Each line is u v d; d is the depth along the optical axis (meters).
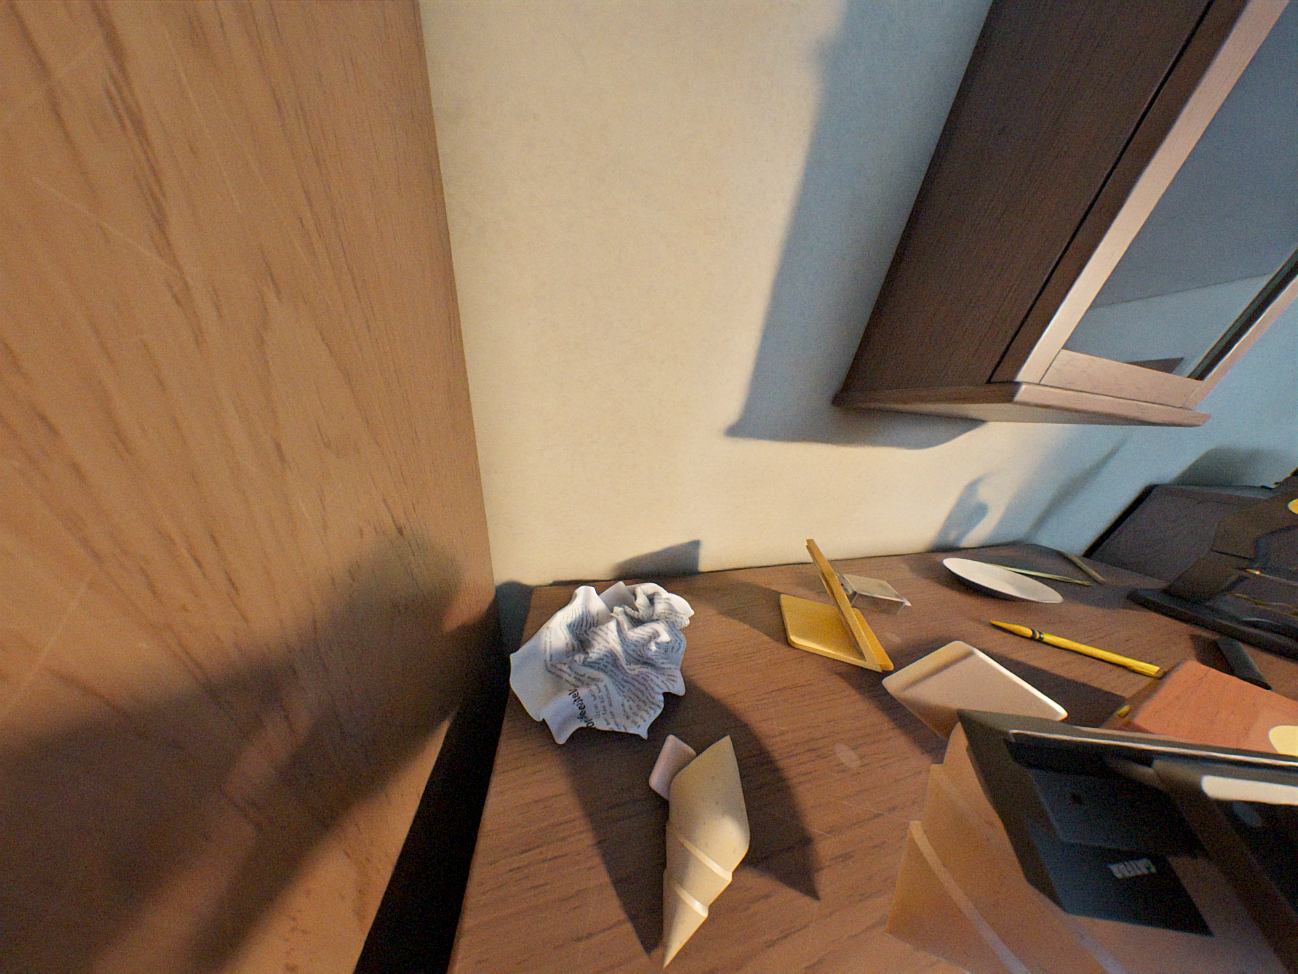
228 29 0.066
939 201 0.240
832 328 0.291
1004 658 0.267
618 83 0.184
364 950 0.116
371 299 0.114
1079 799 0.072
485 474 0.270
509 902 0.117
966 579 0.378
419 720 0.156
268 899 0.078
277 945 0.081
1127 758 0.078
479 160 0.183
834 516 0.417
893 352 0.272
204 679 0.064
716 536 0.377
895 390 0.263
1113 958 0.078
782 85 0.203
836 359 0.307
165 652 0.057
